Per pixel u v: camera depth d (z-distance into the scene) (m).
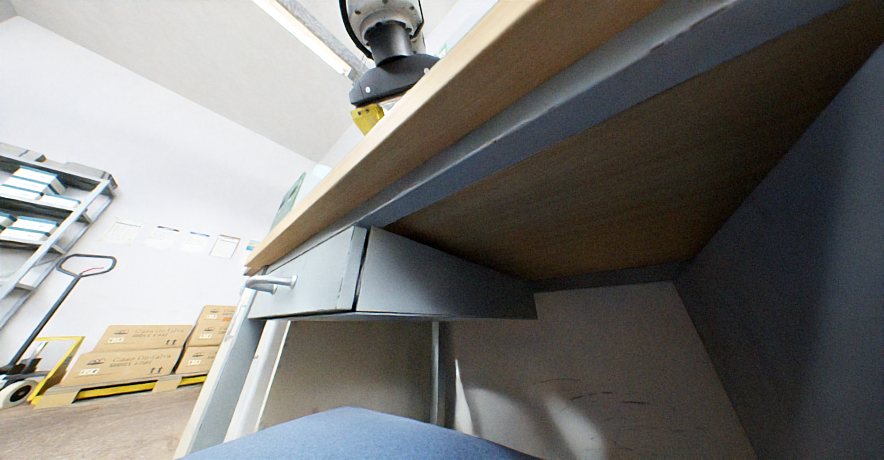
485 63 0.110
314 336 0.586
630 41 0.093
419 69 0.240
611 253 0.413
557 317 0.653
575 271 0.556
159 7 2.277
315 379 0.560
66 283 2.109
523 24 0.096
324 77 2.932
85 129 2.446
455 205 0.243
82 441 1.120
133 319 2.333
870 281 0.091
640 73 0.094
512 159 0.142
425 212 0.257
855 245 0.091
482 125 0.141
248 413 0.485
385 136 0.156
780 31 0.080
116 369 1.792
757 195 0.135
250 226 3.341
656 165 0.183
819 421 0.156
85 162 2.384
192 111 3.205
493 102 0.130
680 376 0.463
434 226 0.294
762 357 0.202
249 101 3.240
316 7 2.284
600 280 0.547
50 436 1.173
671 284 0.519
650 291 0.539
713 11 0.076
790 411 0.189
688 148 0.165
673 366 0.474
